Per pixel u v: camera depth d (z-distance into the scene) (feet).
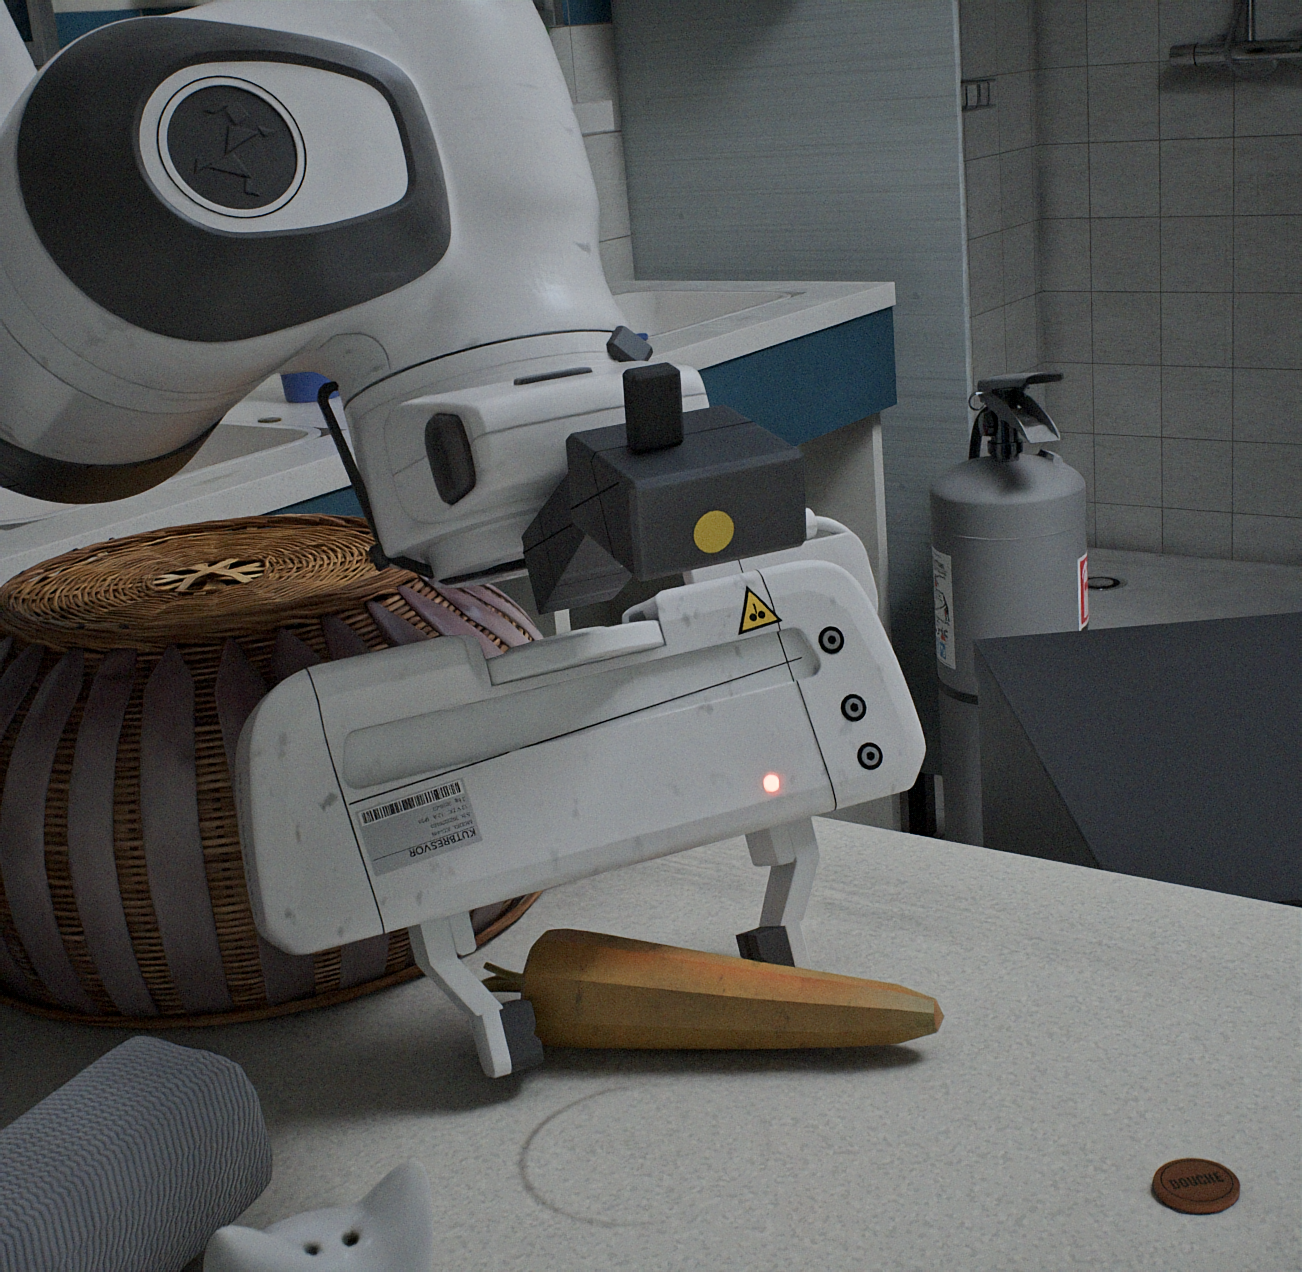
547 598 1.683
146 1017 1.902
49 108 1.526
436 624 2.019
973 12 11.899
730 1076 1.740
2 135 1.575
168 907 1.829
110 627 1.905
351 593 1.973
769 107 8.588
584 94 8.824
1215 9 11.961
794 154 8.583
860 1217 1.519
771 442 1.392
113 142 1.510
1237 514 12.813
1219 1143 1.577
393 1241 0.969
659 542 1.350
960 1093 1.681
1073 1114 1.635
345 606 1.959
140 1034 1.907
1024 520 7.746
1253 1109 1.620
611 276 9.132
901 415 8.648
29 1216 1.318
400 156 1.631
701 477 1.345
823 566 1.862
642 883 2.152
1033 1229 1.486
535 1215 1.557
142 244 1.515
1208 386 12.677
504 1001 1.911
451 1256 1.514
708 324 7.332
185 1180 1.422
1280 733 4.172
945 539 7.953
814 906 2.060
